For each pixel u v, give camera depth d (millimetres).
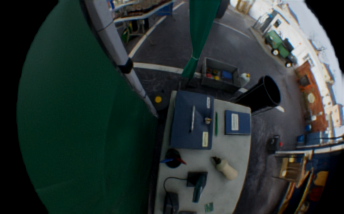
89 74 127
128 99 336
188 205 376
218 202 387
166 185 402
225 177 400
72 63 73
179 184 409
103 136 198
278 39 1510
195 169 436
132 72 318
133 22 1385
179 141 377
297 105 1750
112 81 217
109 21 106
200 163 446
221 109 527
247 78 1243
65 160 68
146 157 722
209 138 390
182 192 397
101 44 128
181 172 427
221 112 522
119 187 256
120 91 267
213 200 391
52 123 50
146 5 762
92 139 156
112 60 190
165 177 413
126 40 1501
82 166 111
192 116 377
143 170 627
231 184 422
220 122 508
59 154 57
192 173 419
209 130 399
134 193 402
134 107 413
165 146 453
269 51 2232
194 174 418
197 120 404
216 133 480
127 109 342
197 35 523
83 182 98
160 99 980
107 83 197
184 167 435
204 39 548
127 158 358
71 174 72
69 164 76
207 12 329
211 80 1241
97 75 153
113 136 256
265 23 2088
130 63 274
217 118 499
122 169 306
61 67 51
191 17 387
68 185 52
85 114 133
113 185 224
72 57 68
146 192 764
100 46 128
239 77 1263
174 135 381
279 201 880
